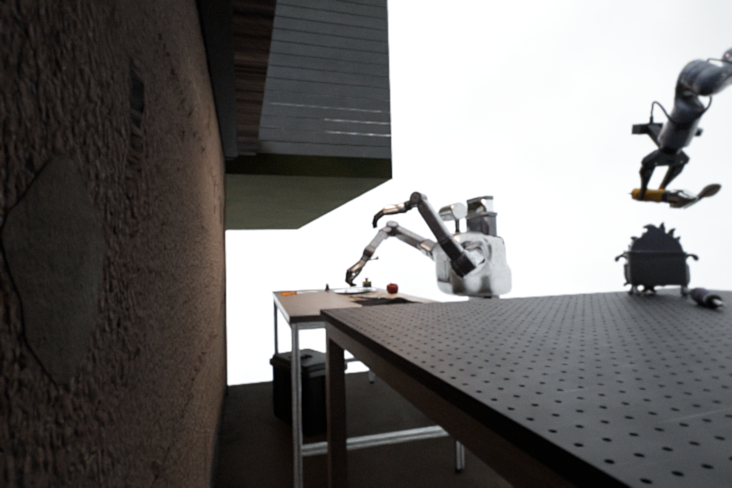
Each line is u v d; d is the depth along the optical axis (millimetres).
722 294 1231
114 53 460
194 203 1219
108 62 428
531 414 353
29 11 269
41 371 281
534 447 319
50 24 302
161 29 703
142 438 537
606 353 556
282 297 2679
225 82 1948
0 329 234
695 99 1050
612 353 555
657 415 344
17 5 255
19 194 256
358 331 769
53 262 299
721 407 358
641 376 451
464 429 437
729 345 584
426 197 2286
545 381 442
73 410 331
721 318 811
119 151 474
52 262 297
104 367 408
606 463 268
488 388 424
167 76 776
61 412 310
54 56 308
